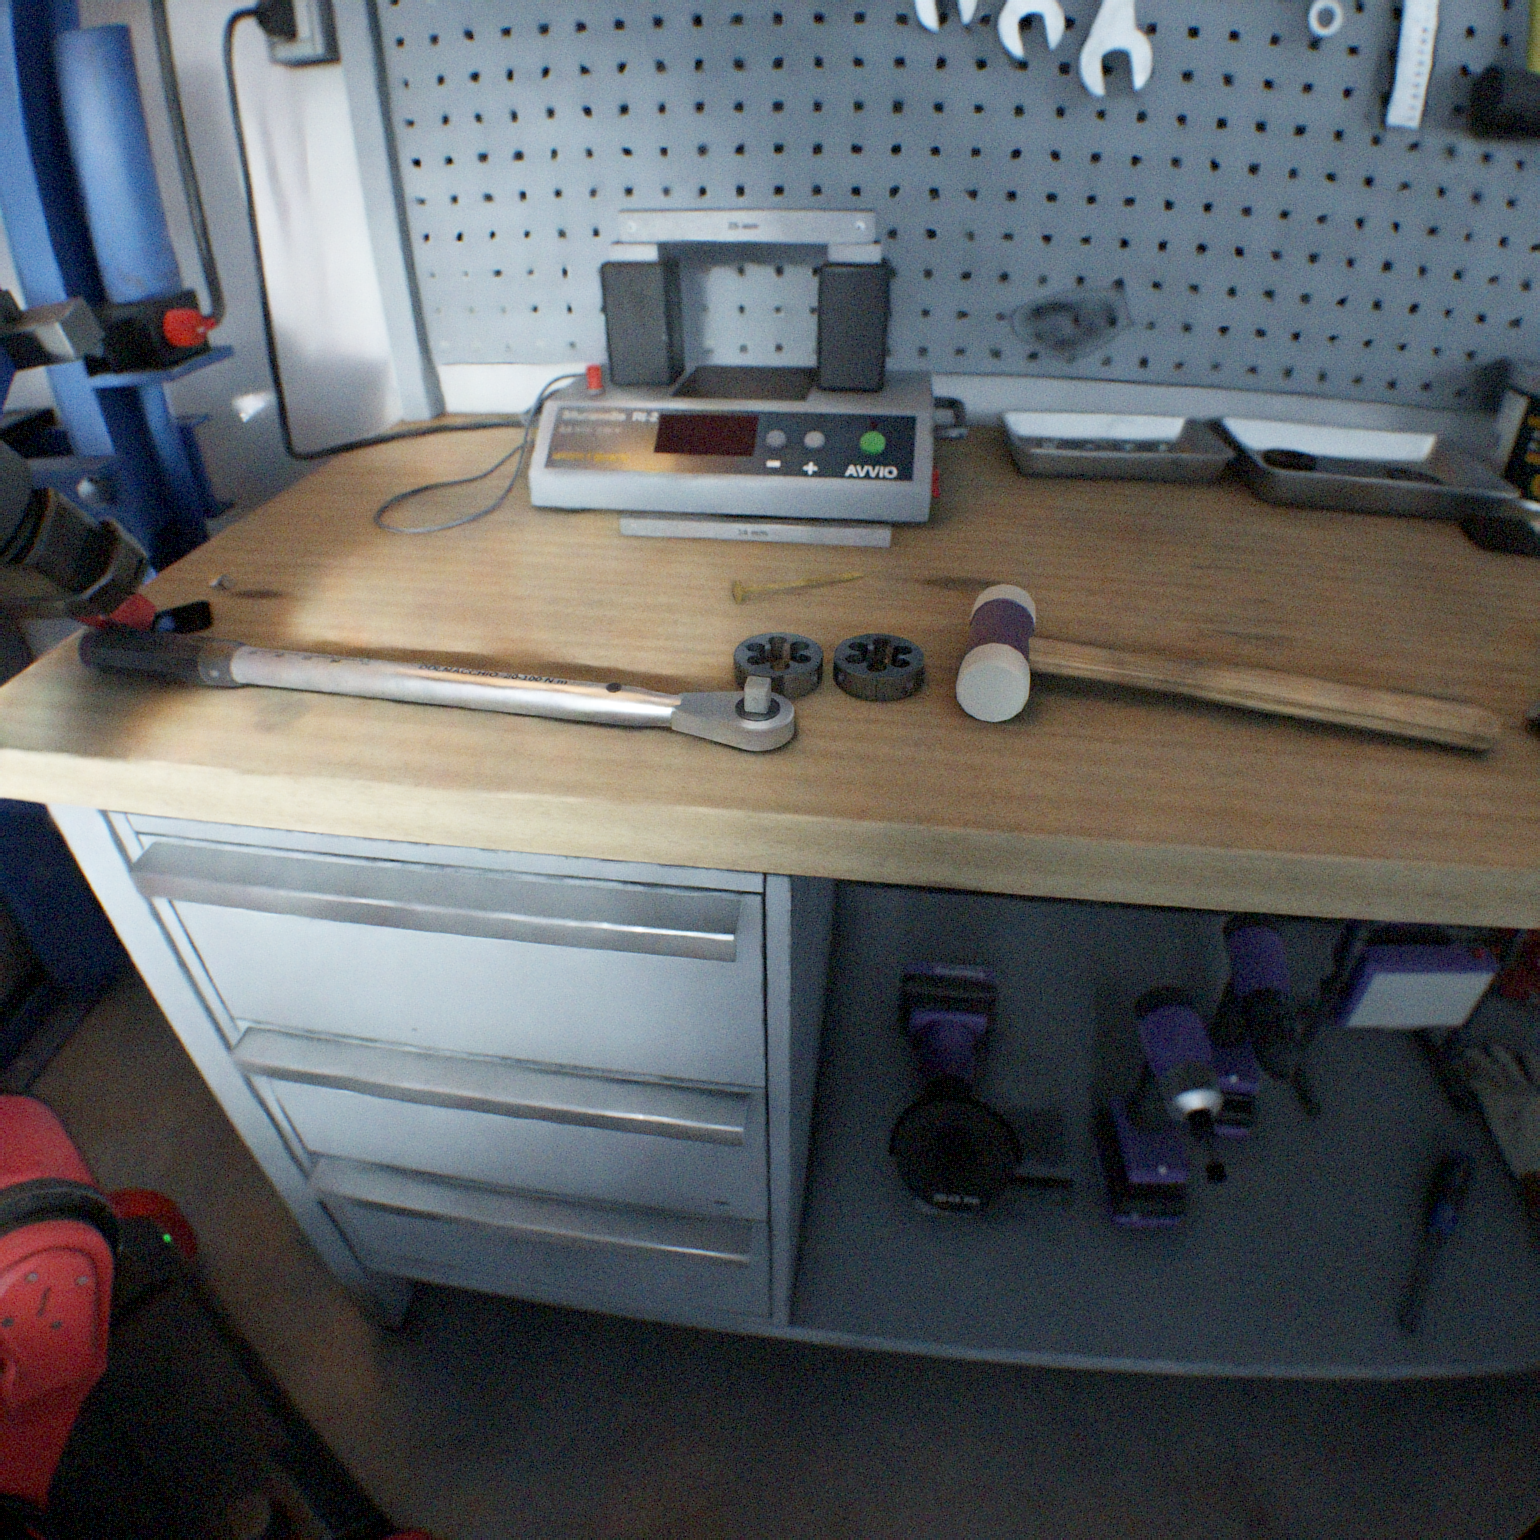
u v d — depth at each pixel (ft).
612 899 1.793
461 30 2.713
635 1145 2.343
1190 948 4.200
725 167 2.875
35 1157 1.936
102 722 1.732
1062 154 2.727
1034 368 3.109
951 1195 2.942
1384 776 1.568
